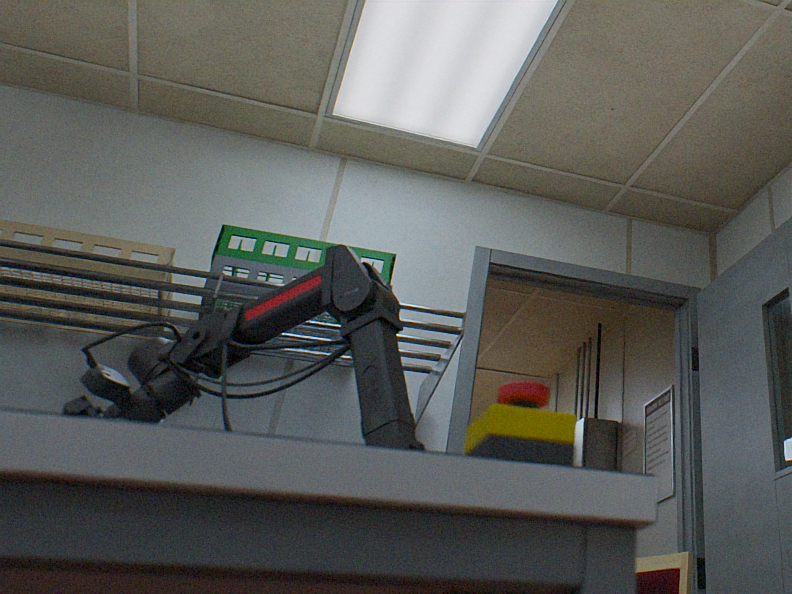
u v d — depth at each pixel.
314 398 2.821
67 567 0.449
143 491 0.465
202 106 3.076
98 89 2.981
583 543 0.552
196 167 3.079
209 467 0.476
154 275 2.339
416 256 3.252
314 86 2.998
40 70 2.892
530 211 3.581
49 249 2.235
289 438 0.504
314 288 1.242
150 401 1.193
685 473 3.271
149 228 2.895
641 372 4.257
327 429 2.786
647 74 2.961
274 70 2.921
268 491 0.482
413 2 2.661
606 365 4.707
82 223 2.814
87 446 0.457
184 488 0.470
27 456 0.444
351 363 2.800
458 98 3.064
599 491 0.563
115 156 2.978
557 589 0.542
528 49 2.851
